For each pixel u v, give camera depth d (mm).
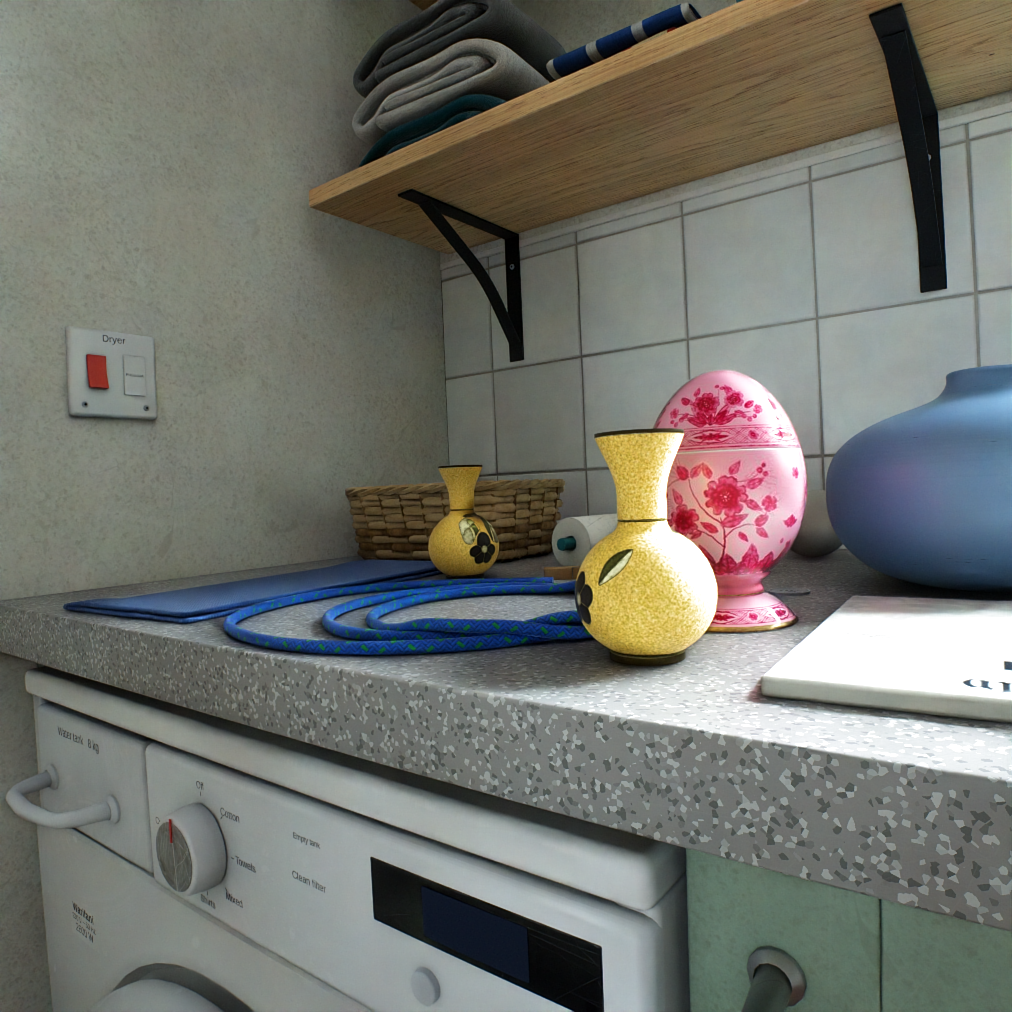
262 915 412
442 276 1112
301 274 906
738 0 635
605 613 306
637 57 621
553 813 309
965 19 559
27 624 560
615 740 247
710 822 228
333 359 944
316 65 930
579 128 723
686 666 311
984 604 376
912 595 462
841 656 283
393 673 320
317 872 379
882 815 197
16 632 575
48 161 673
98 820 515
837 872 205
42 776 580
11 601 623
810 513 676
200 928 463
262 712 371
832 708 244
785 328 809
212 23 812
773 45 591
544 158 787
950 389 477
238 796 421
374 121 872
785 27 567
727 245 845
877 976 236
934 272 714
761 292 823
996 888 181
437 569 702
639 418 922
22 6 655
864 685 243
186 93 786
